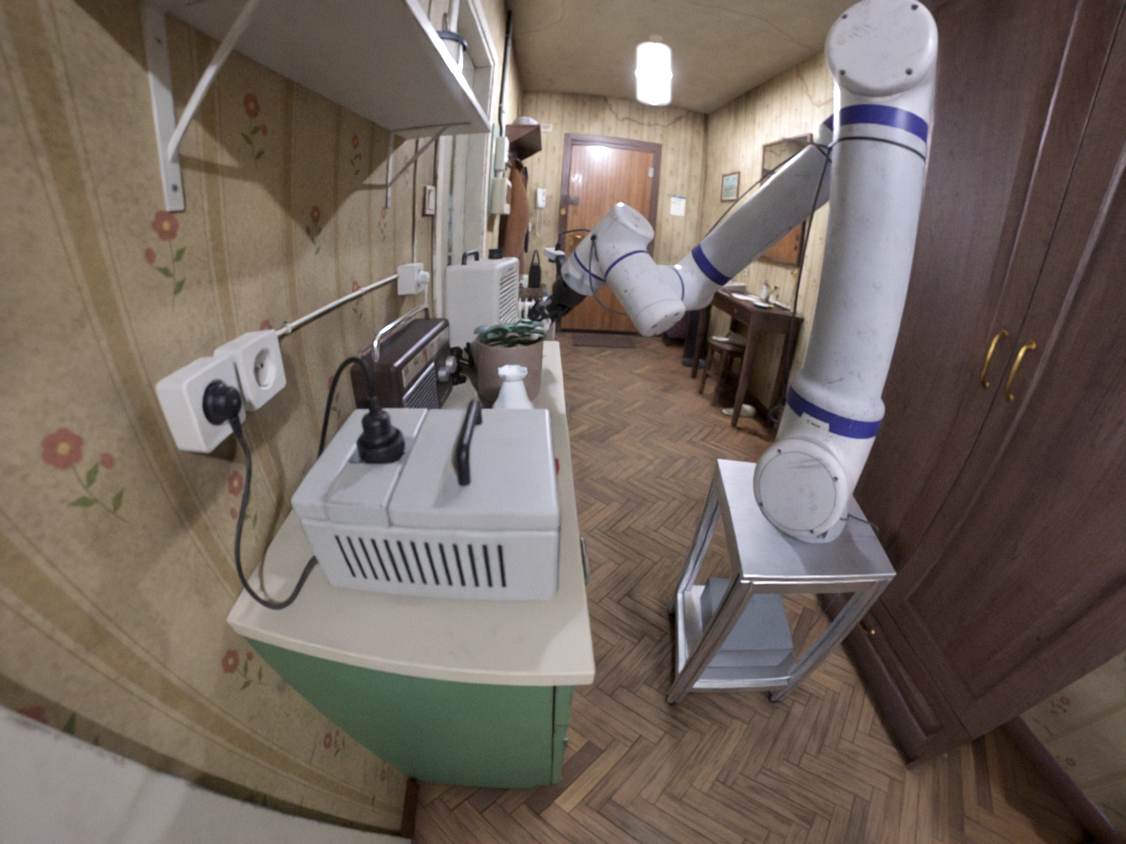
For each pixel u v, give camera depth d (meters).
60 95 0.079
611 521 1.616
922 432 0.787
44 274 0.096
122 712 0.120
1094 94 0.239
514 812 0.591
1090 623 0.293
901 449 0.868
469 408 0.353
